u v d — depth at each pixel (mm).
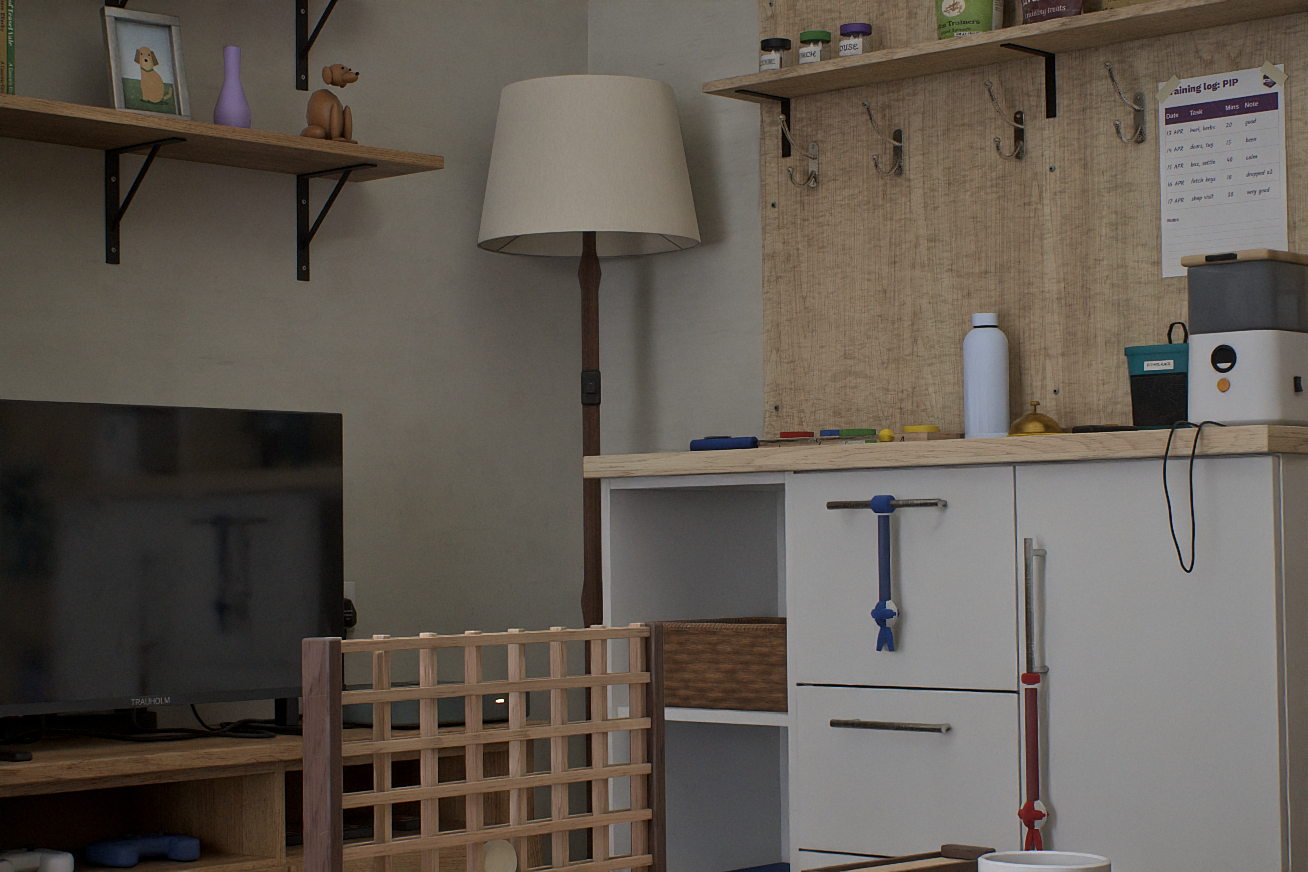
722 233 4486
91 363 3884
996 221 4025
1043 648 3458
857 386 4208
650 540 4097
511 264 4556
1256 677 3236
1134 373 3702
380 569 4299
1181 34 3803
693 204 4357
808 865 3730
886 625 3588
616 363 4656
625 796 4031
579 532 4659
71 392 3855
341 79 4070
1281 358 3327
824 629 3720
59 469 3485
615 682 1702
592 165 4212
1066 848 3425
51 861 3430
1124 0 3759
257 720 3884
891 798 3629
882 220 4180
